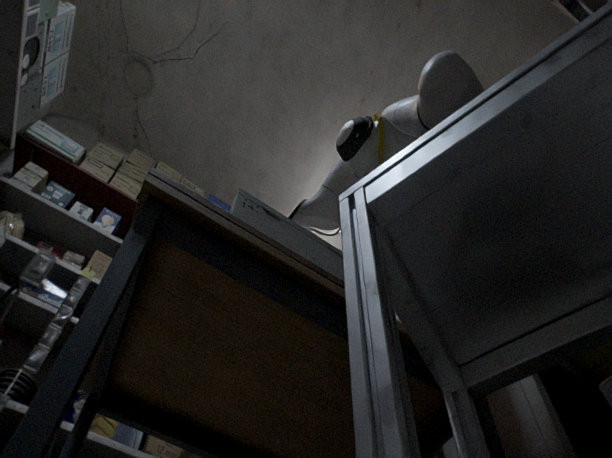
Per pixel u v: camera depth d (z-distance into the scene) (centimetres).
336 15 312.6
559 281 59.2
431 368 63.5
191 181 387.3
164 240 69.0
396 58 326.1
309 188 386.1
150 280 73.4
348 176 114.5
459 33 315.1
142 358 83.7
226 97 347.0
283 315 76.2
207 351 81.9
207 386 87.2
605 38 40.1
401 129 96.7
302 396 87.5
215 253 65.0
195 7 313.6
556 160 50.2
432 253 57.7
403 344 77.9
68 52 297.9
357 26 315.8
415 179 47.9
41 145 274.3
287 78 337.3
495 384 64.8
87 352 43.6
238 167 378.4
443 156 46.4
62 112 355.6
